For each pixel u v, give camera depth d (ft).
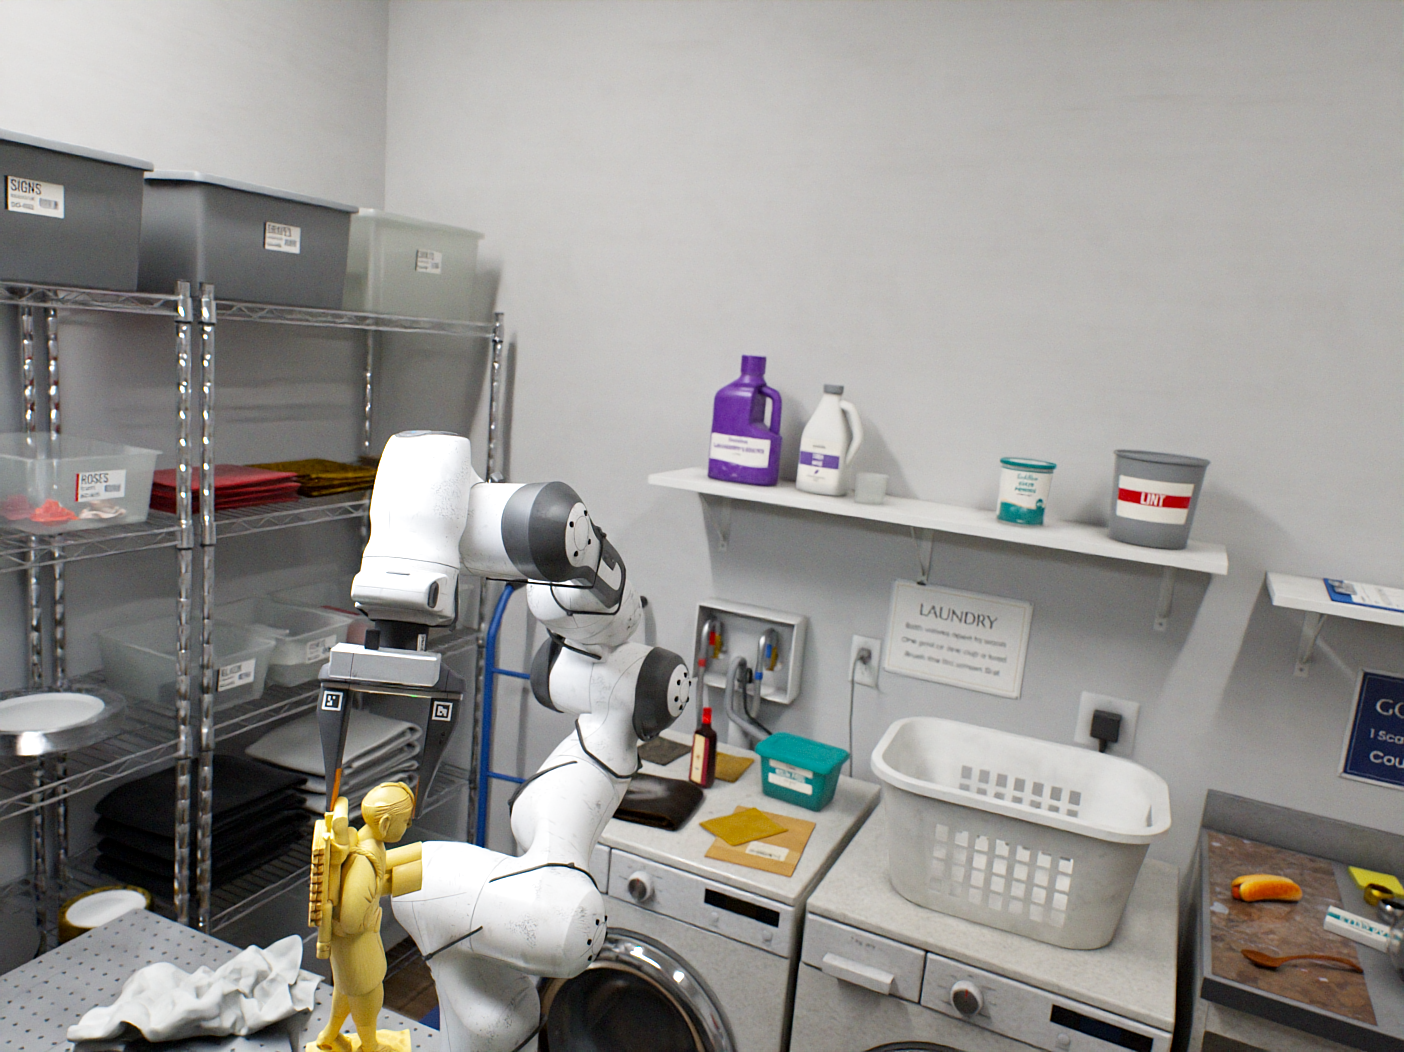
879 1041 6.035
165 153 7.504
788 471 8.161
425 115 9.172
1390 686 6.629
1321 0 6.343
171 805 7.256
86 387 7.245
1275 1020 5.266
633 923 6.664
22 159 5.353
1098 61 6.880
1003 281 7.300
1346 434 6.563
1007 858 5.840
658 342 8.496
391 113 9.323
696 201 8.197
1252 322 6.697
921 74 7.358
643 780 7.319
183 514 6.291
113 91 7.106
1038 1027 5.612
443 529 3.166
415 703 10.106
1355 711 6.727
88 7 6.882
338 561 9.666
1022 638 7.547
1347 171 6.391
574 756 4.289
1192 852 7.264
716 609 8.572
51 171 5.489
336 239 7.282
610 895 6.699
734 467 7.686
